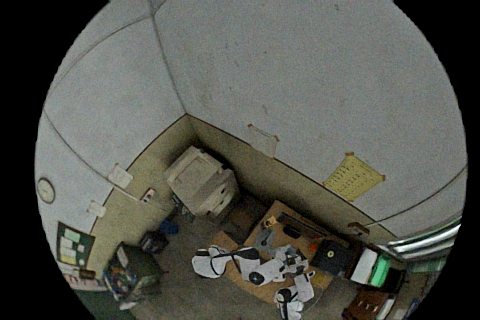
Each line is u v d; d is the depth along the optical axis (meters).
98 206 0.604
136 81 0.601
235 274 1.053
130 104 0.673
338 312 0.741
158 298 0.973
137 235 1.264
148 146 1.067
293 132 0.608
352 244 0.926
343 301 0.868
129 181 0.978
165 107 1.027
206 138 1.469
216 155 1.701
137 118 0.810
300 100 0.450
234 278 1.025
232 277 1.032
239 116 0.783
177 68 0.724
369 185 0.461
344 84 0.281
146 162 1.122
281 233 1.135
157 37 0.462
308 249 1.014
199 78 0.699
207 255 0.645
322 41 0.212
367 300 0.511
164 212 1.706
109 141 0.620
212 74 0.610
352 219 0.745
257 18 0.238
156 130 1.072
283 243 1.078
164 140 1.225
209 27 0.334
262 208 2.013
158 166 1.303
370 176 0.429
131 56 0.402
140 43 0.380
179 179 1.198
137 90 0.661
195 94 0.884
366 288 0.851
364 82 0.223
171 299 1.036
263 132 0.756
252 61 0.424
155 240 1.349
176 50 0.552
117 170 0.796
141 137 0.944
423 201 0.171
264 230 1.161
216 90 0.709
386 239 0.534
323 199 0.845
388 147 0.285
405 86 0.106
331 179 0.649
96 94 0.309
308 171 0.748
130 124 0.769
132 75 0.531
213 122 1.060
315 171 0.703
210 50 0.464
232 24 0.293
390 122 0.228
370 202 0.515
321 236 0.821
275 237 1.117
